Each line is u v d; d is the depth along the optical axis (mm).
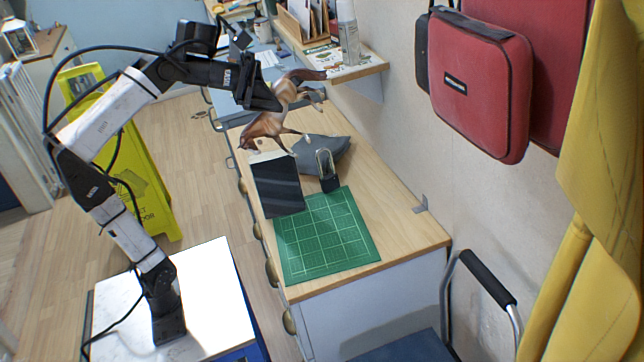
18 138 2831
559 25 417
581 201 264
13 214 2997
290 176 1174
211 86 934
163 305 1036
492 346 1056
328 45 1251
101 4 3625
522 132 456
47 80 3043
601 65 236
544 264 759
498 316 979
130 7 3700
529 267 805
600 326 323
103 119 824
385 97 1206
